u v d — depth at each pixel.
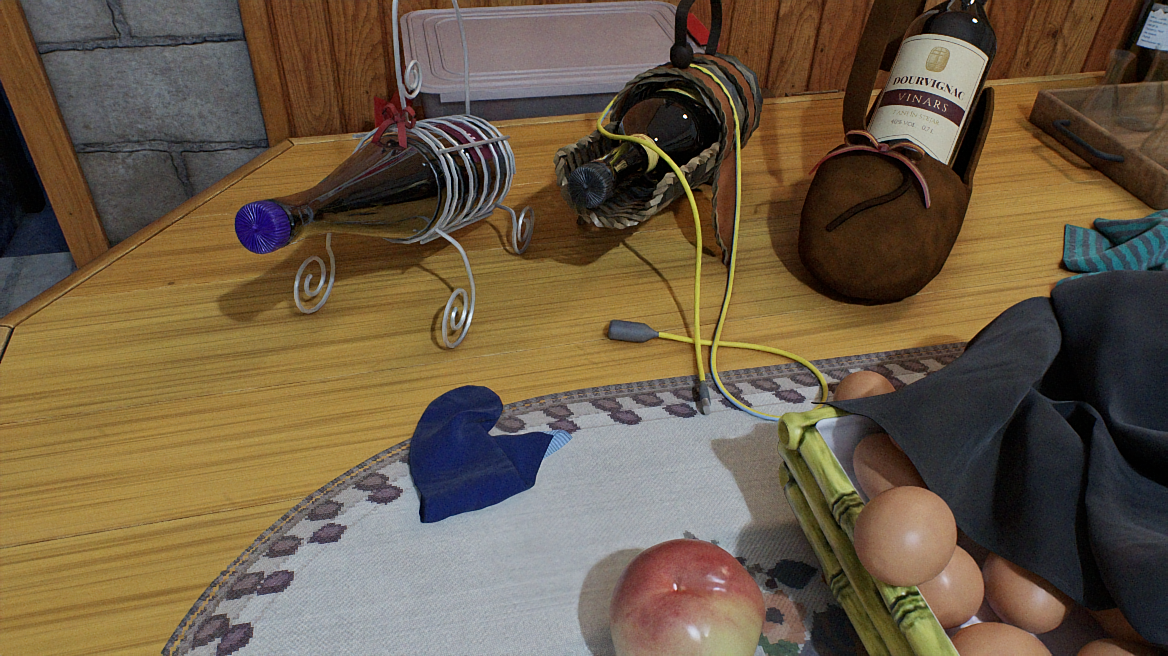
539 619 0.491
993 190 0.905
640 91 0.769
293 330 0.691
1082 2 1.792
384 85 1.597
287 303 0.718
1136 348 0.464
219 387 0.636
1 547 0.520
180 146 1.614
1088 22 1.825
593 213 0.663
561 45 1.369
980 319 0.728
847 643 0.484
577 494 0.564
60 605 0.491
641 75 0.738
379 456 0.585
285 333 0.687
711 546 0.448
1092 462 0.429
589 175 0.607
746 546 0.535
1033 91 1.116
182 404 0.621
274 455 0.585
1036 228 0.847
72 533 0.530
